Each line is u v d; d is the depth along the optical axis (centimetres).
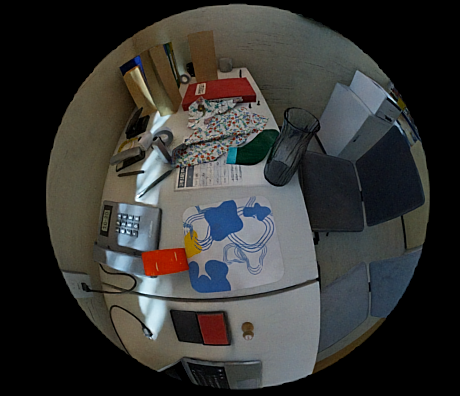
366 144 89.8
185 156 40.9
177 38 39.6
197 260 31.2
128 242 28.7
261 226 34.0
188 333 23.7
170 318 25.4
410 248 72.3
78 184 25.4
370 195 55.5
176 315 25.7
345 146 93.3
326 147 120.8
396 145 33.8
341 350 49.6
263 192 37.6
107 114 36.3
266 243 32.6
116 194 38.1
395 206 36.6
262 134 41.2
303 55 56.8
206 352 21.4
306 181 67.0
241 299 28.6
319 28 28.3
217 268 30.6
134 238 29.7
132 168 41.5
